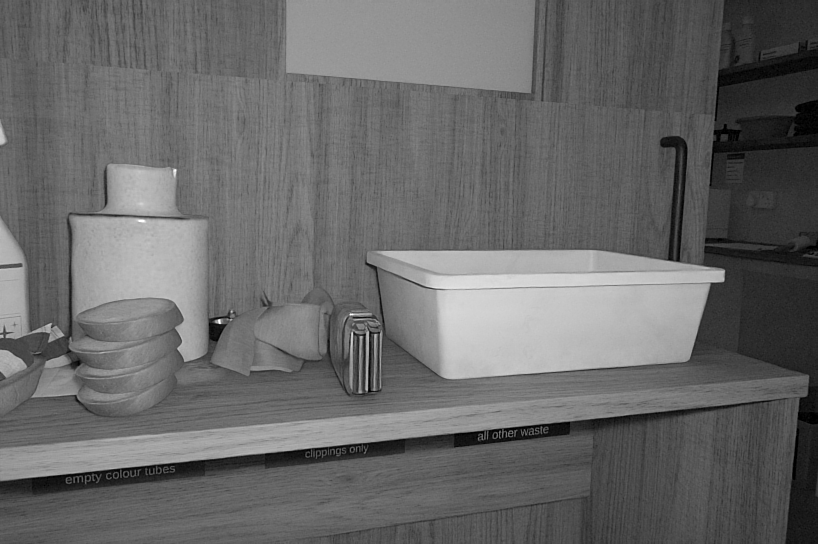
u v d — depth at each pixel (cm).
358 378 55.8
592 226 104.5
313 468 90.4
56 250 79.7
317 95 87.8
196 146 83.6
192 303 69.3
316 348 67.0
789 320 319.3
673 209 104.1
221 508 86.8
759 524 74.9
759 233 335.2
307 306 65.3
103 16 78.4
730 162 351.8
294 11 87.3
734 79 334.8
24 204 78.0
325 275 91.1
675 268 79.4
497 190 98.2
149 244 65.3
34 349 57.5
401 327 76.5
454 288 61.4
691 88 107.6
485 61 97.2
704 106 108.9
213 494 86.2
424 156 93.8
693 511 84.7
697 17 106.3
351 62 90.7
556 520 109.1
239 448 51.3
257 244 87.6
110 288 64.8
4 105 76.1
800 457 252.5
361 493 93.2
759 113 334.1
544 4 97.7
